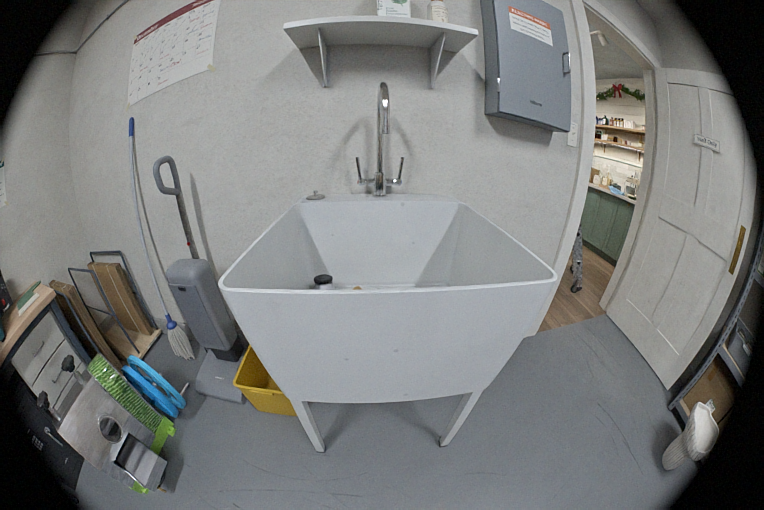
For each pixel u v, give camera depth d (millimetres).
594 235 2272
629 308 1017
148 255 816
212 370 914
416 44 572
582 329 1191
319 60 610
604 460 384
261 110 674
